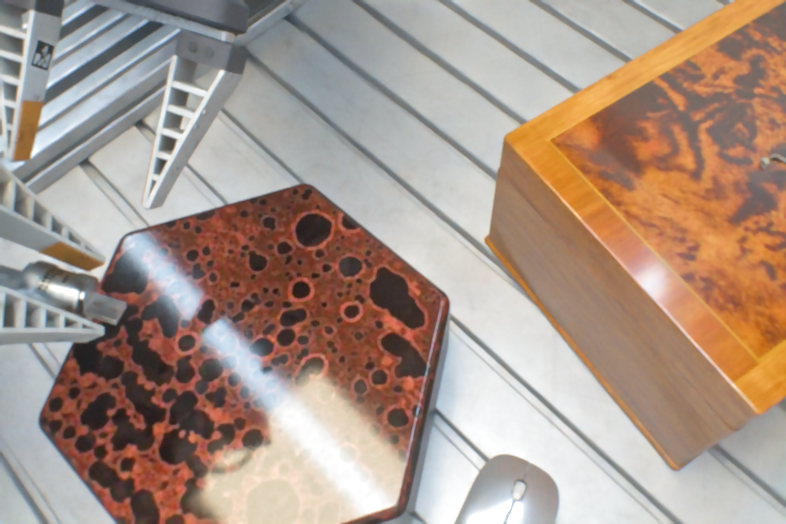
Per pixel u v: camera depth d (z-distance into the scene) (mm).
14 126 348
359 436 418
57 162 615
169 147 344
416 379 433
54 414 435
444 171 607
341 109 645
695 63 464
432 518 477
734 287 389
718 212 412
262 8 651
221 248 484
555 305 513
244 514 401
